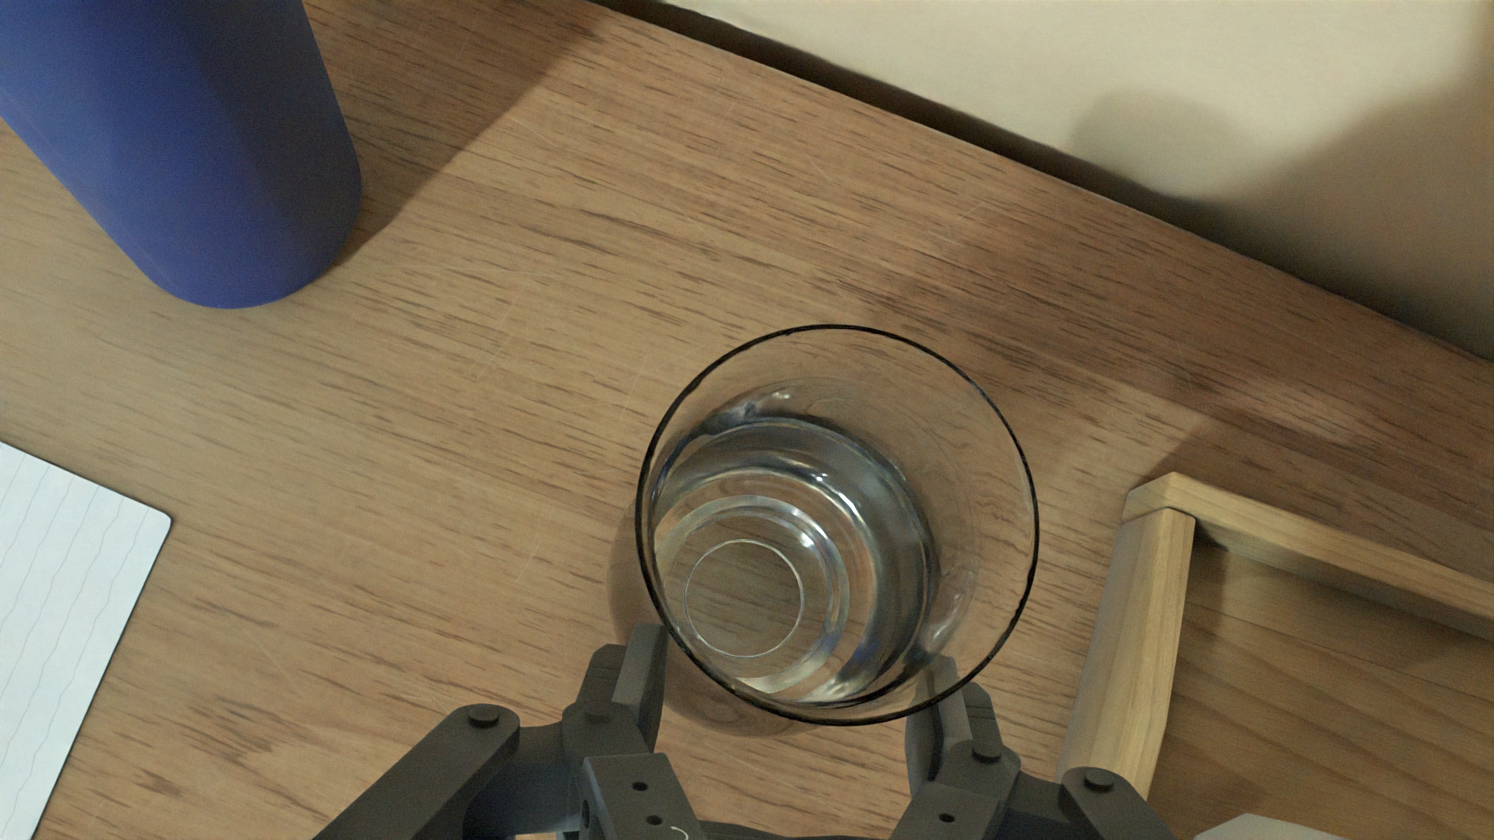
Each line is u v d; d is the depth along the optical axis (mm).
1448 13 303
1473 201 371
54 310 364
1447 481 405
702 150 399
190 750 341
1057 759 370
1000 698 372
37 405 357
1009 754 216
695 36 443
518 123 394
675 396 381
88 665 341
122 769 338
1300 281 415
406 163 387
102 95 235
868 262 398
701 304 388
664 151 398
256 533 357
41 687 338
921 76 419
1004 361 396
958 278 400
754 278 392
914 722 250
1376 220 400
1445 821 370
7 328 361
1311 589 381
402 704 351
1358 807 368
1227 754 367
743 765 359
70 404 358
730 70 407
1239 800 364
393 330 375
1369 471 403
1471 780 374
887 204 403
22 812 330
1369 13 314
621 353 382
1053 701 373
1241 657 374
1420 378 413
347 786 345
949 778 207
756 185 399
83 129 246
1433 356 415
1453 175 363
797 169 402
